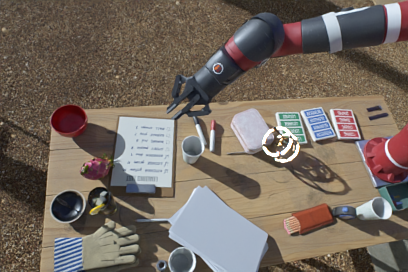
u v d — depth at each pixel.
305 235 0.986
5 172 1.631
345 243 0.997
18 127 1.755
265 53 0.599
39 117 1.813
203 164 1.040
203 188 0.979
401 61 2.637
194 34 2.345
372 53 2.621
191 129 1.095
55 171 0.941
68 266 0.802
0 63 1.934
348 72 2.451
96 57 2.086
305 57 2.444
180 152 1.046
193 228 0.840
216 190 1.005
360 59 2.556
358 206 1.069
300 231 0.979
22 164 1.661
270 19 0.574
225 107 1.165
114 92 1.977
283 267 1.650
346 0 2.929
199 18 2.440
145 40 2.230
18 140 1.720
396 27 0.607
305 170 1.099
